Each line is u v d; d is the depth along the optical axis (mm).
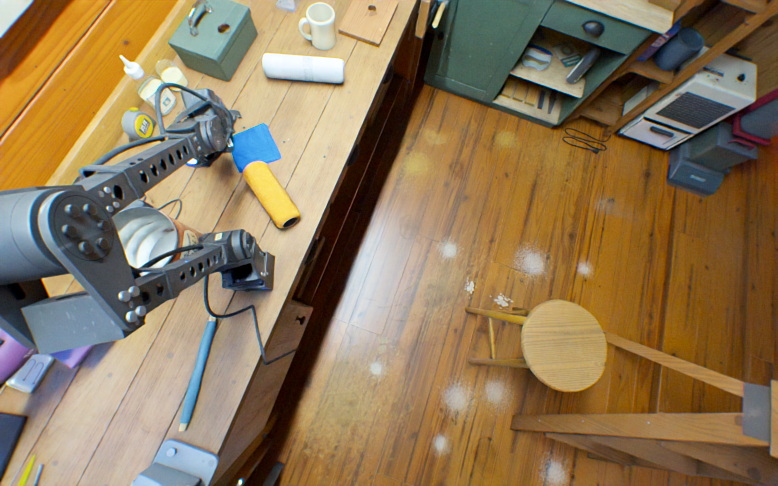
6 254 209
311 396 1518
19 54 597
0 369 493
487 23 1486
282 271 773
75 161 741
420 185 1846
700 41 1481
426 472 1475
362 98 917
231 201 808
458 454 1504
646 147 2037
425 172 1870
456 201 1838
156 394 685
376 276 1690
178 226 642
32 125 655
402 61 1621
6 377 505
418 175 1861
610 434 999
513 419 1543
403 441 1500
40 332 258
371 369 1570
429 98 2004
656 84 1787
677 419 824
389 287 1680
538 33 1797
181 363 704
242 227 793
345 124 891
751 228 1944
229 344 722
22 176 669
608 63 1545
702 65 1452
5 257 210
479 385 1590
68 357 619
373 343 1602
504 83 1939
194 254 491
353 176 1548
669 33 1430
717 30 1583
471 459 1502
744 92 1522
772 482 856
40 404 664
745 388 708
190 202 799
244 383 704
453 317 1666
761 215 1973
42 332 258
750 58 1646
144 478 587
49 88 660
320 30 882
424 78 1921
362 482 1444
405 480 1460
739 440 688
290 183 833
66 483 634
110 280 257
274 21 962
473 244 1778
